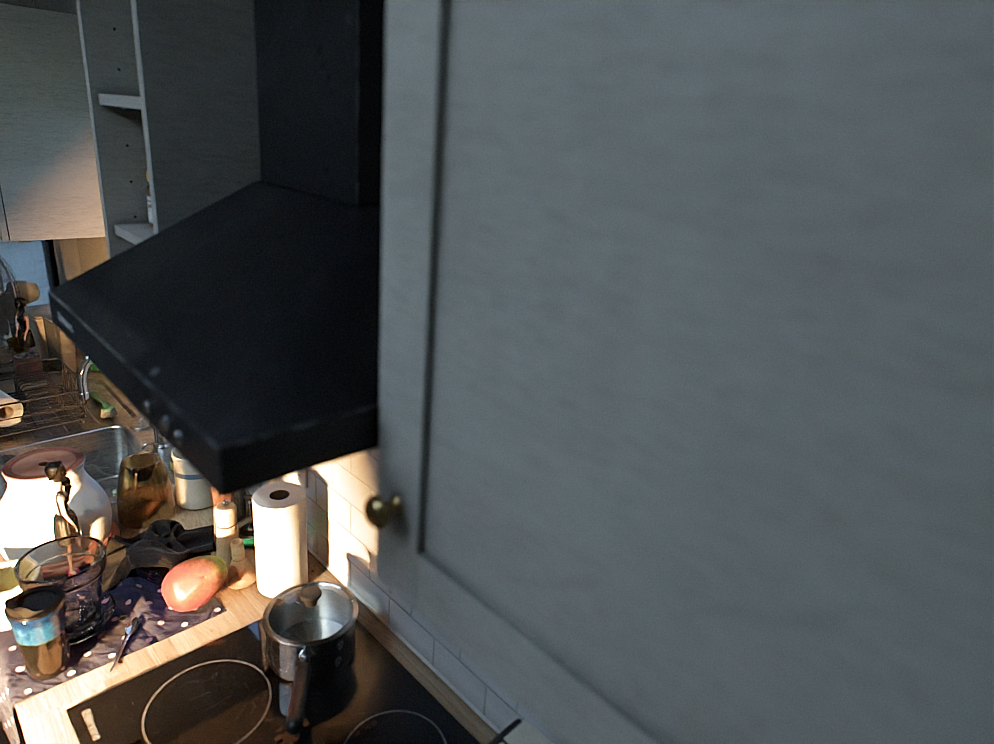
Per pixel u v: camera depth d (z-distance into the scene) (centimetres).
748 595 39.5
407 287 57.3
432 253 54.4
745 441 37.8
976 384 29.2
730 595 40.4
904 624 33.4
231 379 60.7
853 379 32.9
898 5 28.7
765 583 38.6
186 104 98.9
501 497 54.6
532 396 49.7
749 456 37.8
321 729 113.8
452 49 49.0
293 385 61.0
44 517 141.8
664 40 36.8
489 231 49.7
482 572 58.5
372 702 119.9
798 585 37.1
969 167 28.0
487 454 54.9
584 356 45.3
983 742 31.8
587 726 51.1
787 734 39.4
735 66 34.2
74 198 219.9
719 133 35.5
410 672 127.9
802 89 32.1
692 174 37.1
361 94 72.4
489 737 115.7
